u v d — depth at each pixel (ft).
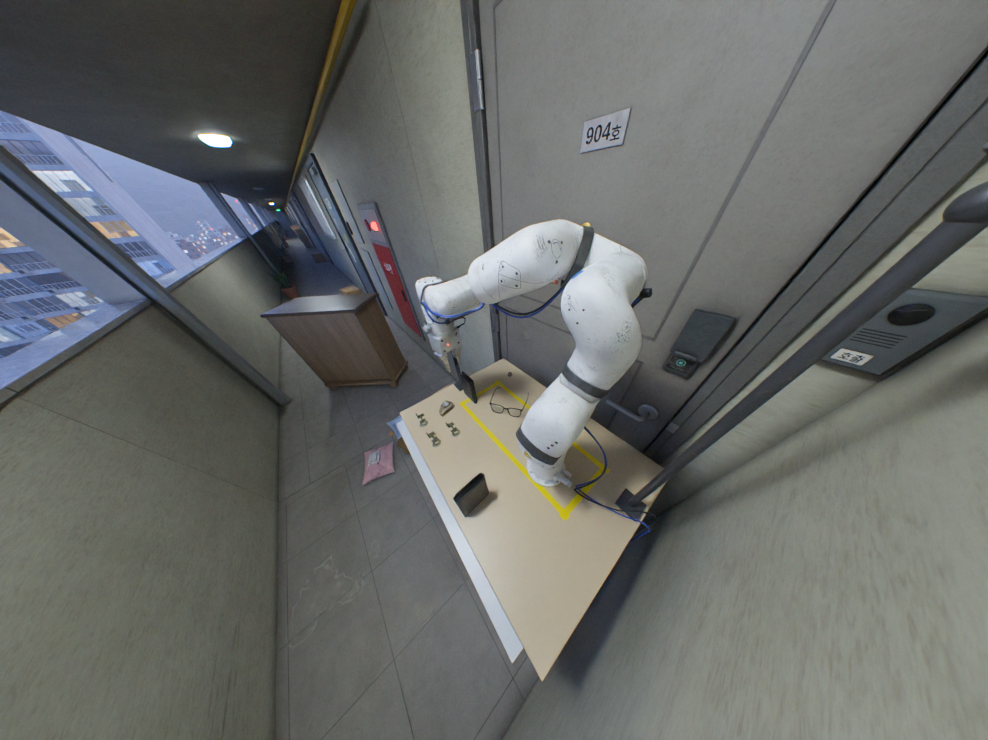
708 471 2.144
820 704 0.606
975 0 0.706
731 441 1.859
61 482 2.284
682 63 1.180
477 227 3.073
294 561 4.042
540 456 1.263
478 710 2.751
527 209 2.337
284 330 6.102
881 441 0.942
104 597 2.131
